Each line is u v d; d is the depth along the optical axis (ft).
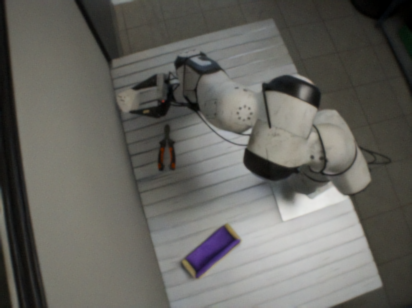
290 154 1.929
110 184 2.581
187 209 3.805
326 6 7.790
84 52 2.972
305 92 1.843
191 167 3.941
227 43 4.410
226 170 3.927
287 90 1.865
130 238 2.699
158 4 7.818
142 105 4.166
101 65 3.746
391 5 6.920
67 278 1.306
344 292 3.525
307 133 1.945
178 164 3.952
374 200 6.461
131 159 3.973
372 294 5.958
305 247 3.672
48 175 1.437
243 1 7.825
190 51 2.902
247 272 3.605
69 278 1.324
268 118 1.903
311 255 3.683
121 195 2.865
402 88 7.159
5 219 0.984
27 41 1.599
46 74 1.770
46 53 1.860
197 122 4.096
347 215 3.764
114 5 7.832
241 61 4.330
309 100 1.853
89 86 2.810
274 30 4.468
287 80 1.884
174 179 3.902
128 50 7.457
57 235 1.344
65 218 1.487
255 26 4.487
